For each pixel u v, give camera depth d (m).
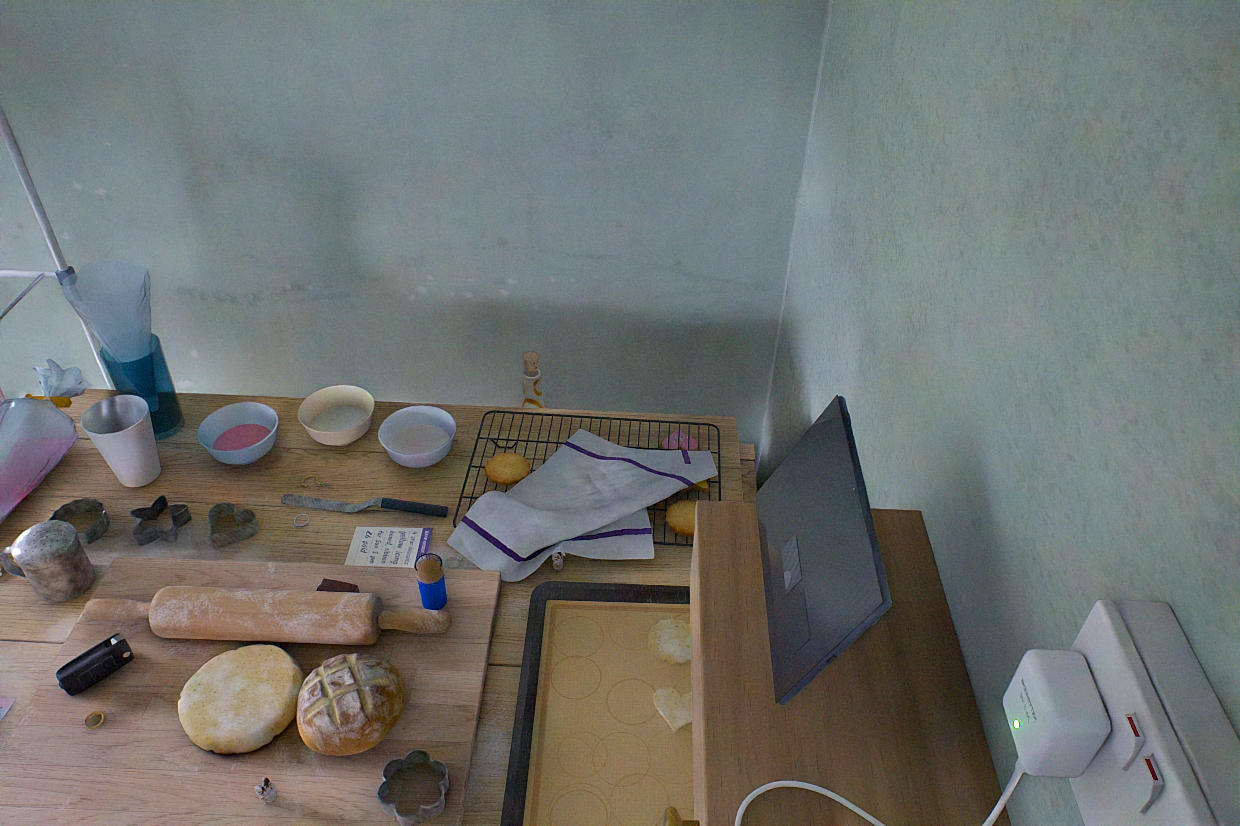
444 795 0.956
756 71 1.415
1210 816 0.357
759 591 0.747
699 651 0.712
